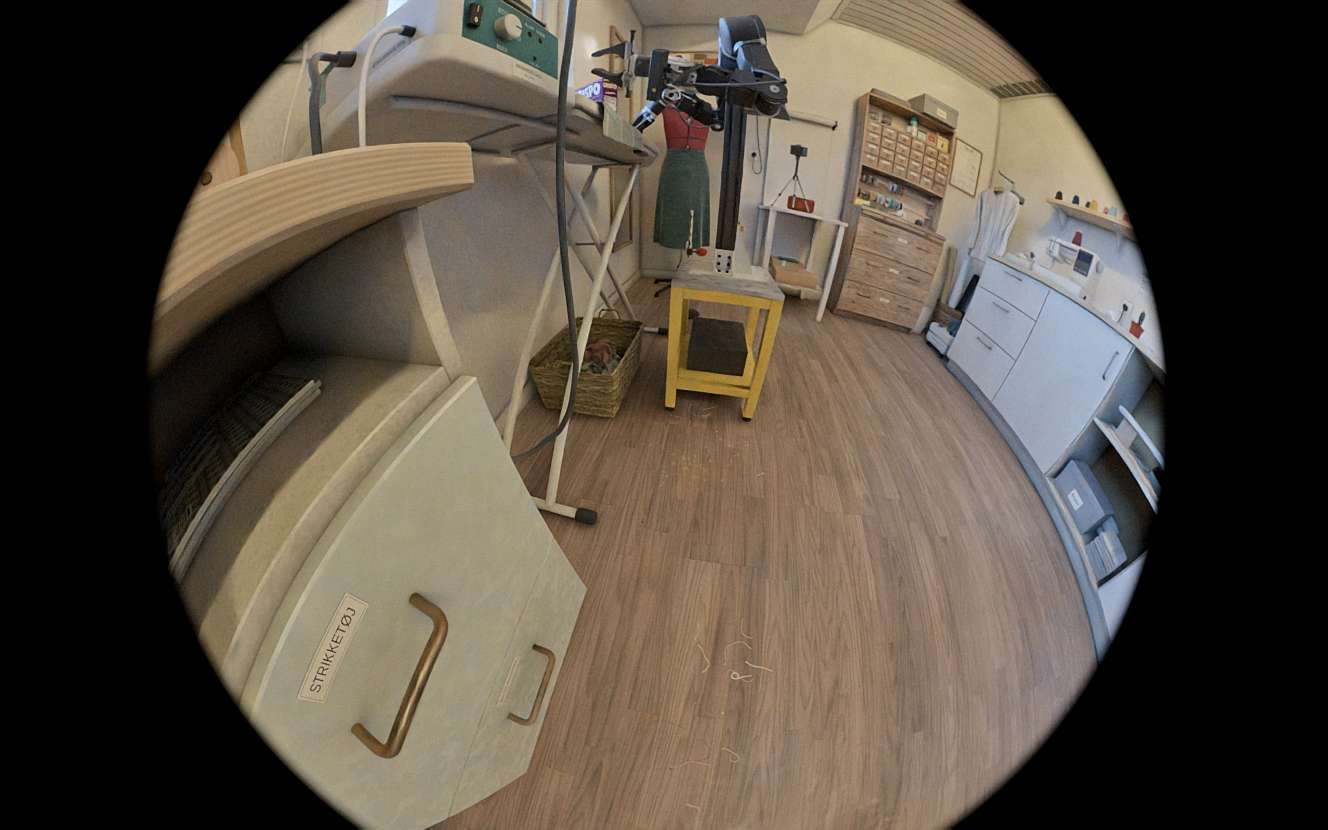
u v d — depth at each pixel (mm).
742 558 650
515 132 367
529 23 134
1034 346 700
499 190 665
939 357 1624
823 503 761
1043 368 647
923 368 1451
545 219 945
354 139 143
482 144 391
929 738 209
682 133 1326
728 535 700
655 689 423
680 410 1071
